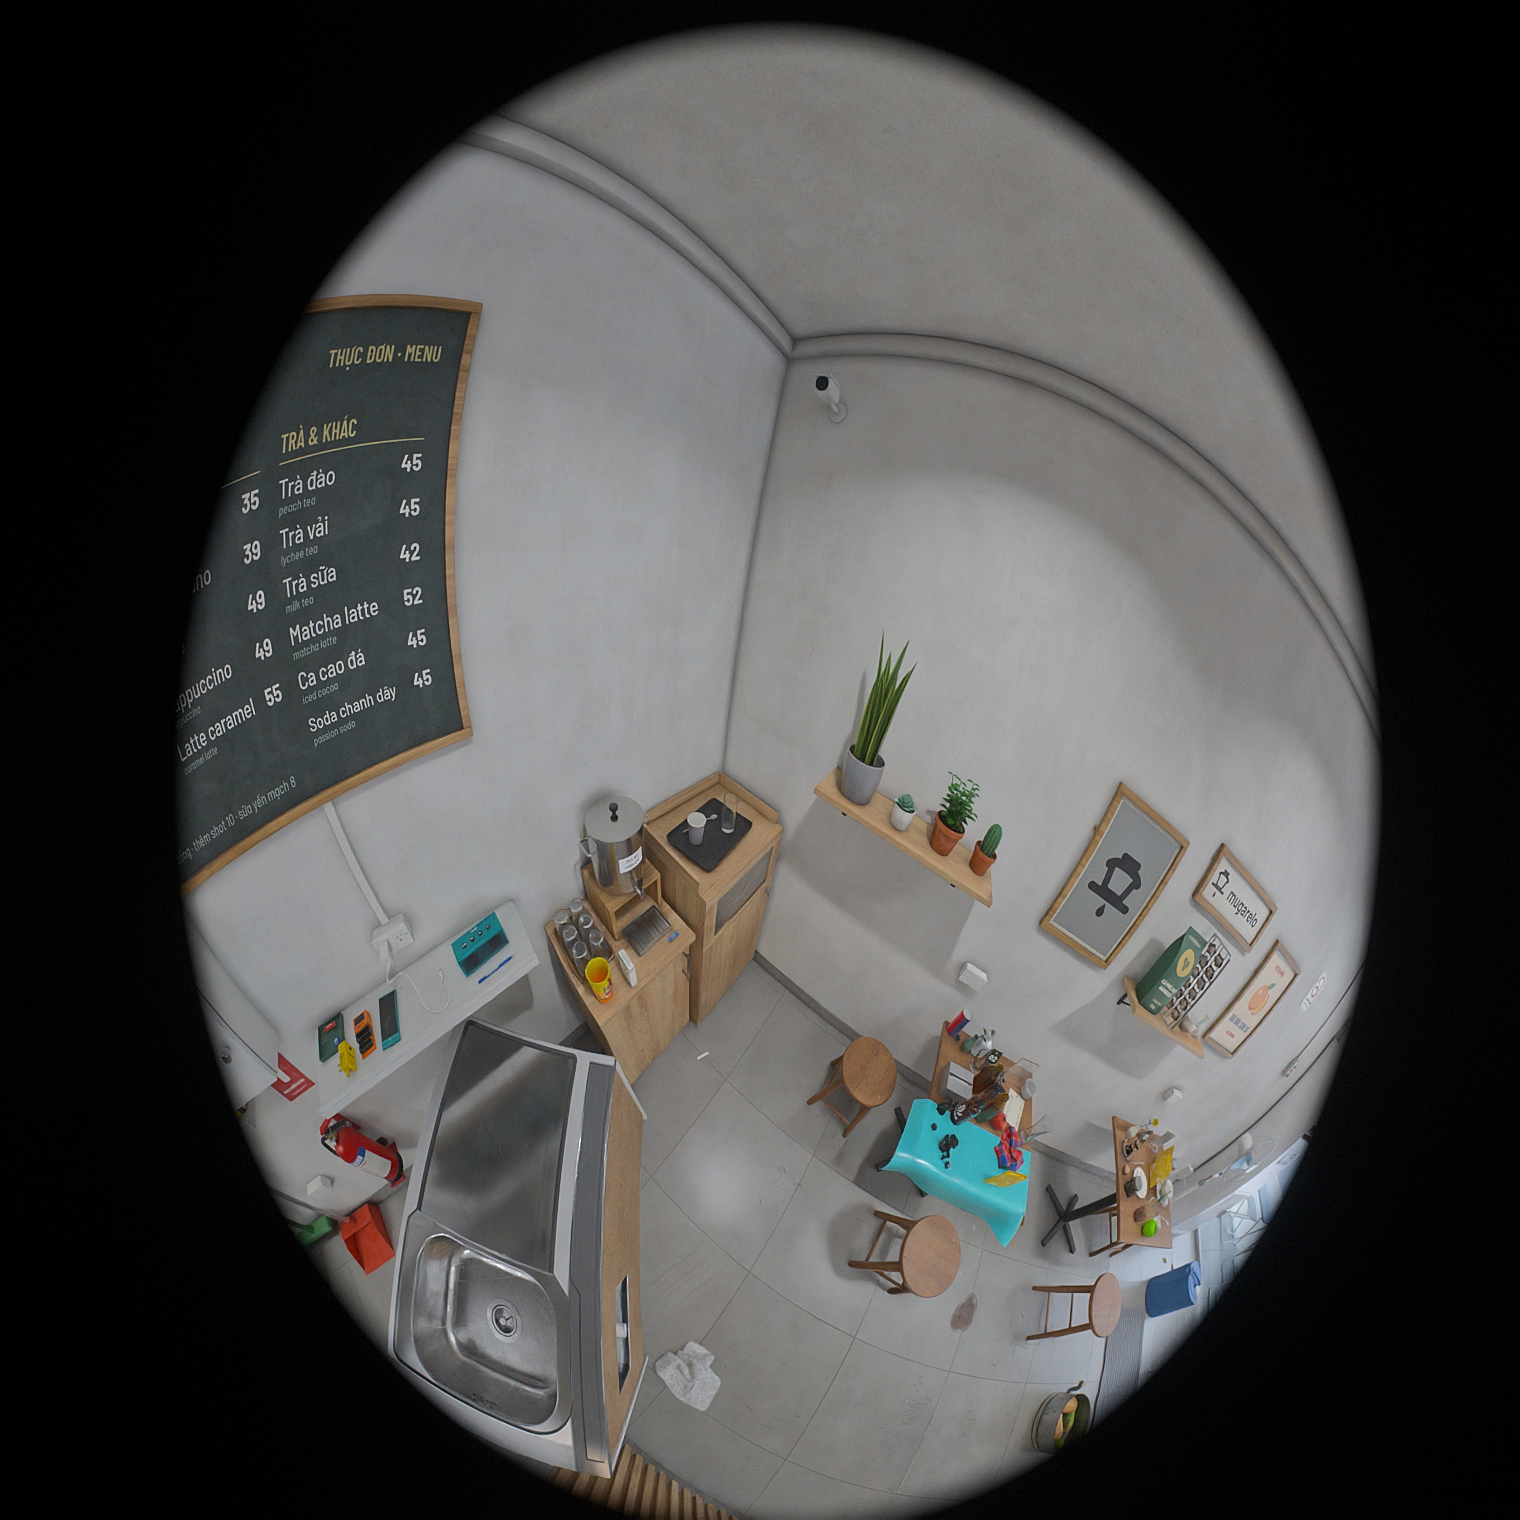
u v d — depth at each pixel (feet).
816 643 3.886
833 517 3.268
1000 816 3.090
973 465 2.229
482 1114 1.370
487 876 2.270
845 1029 5.533
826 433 2.940
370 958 1.106
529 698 2.243
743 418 2.820
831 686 3.935
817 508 3.334
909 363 2.120
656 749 3.951
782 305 1.957
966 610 2.773
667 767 4.261
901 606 3.165
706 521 3.163
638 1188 2.583
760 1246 2.555
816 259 1.283
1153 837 1.904
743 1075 4.664
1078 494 1.685
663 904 3.921
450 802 1.783
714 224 0.949
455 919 1.984
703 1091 4.282
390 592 0.902
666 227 0.857
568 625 2.337
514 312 0.675
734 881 4.015
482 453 1.097
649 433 2.106
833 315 1.972
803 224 0.933
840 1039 5.526
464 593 1.430
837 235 0.987
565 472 1.702
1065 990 2.872
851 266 1.280
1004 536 2.305
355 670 0.808
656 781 4.161
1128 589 1.643
